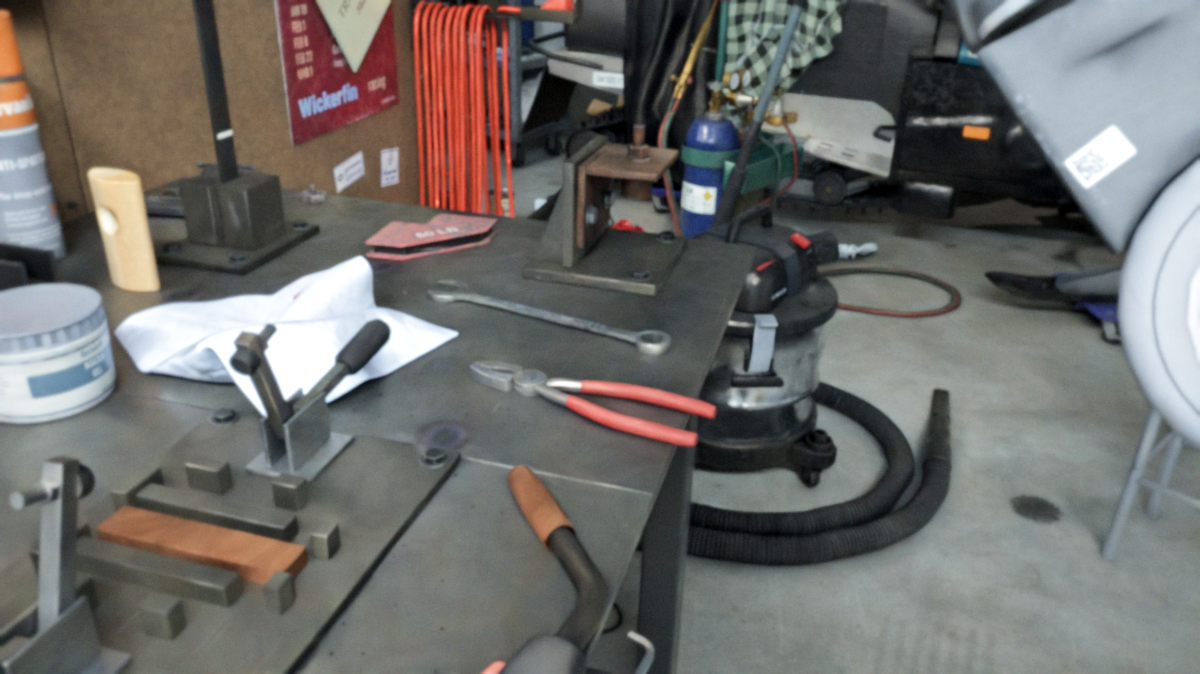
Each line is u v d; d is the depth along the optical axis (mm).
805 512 1916
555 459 641
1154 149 248
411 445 638
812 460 2016
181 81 1251
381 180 1812
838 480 2124
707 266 981
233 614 486
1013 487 2118
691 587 1783
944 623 1713
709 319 859
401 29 1804
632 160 918
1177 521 2018
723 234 1982
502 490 607
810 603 1752
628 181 925
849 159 3210
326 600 498
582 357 782
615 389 715
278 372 678
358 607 505
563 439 665
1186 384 241
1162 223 240
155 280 880
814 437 2023
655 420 692
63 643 429
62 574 428
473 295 879
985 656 1641
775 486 2096
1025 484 2130
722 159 2915
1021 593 1794
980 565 1866
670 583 1167
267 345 557
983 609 1750
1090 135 255
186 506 547
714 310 878
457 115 1853
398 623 495
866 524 1886
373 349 676
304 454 607
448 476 617
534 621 499
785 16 3330
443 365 762
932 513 1961
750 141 2460
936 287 3200
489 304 866
